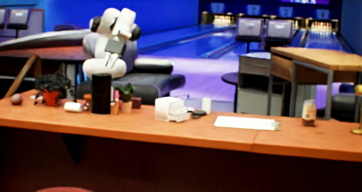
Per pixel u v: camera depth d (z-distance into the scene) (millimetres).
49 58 4755
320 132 2717
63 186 2972
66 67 4898
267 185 2719
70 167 2945
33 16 12524
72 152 2836
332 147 2438
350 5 20452
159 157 2824
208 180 2783
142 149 2838
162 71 6705
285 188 2701
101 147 2887
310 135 2648
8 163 3030
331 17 27931
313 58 3540
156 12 21897
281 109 4496
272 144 2457
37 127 2701
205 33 21299
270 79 4258
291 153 2440
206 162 2772
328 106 3284
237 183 2752
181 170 2808
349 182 2626
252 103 4670
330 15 27927
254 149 2475
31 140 2975
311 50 4146
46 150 2963
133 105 3099
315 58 3547
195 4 28638
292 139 2559
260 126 2783
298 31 27915
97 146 2892
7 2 13168
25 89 5475
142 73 6627
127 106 2966
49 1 13067
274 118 3005
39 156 2978
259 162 2712
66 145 2766
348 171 2619
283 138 2572
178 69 10688
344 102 4668
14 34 11775
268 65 4539
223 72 10537
